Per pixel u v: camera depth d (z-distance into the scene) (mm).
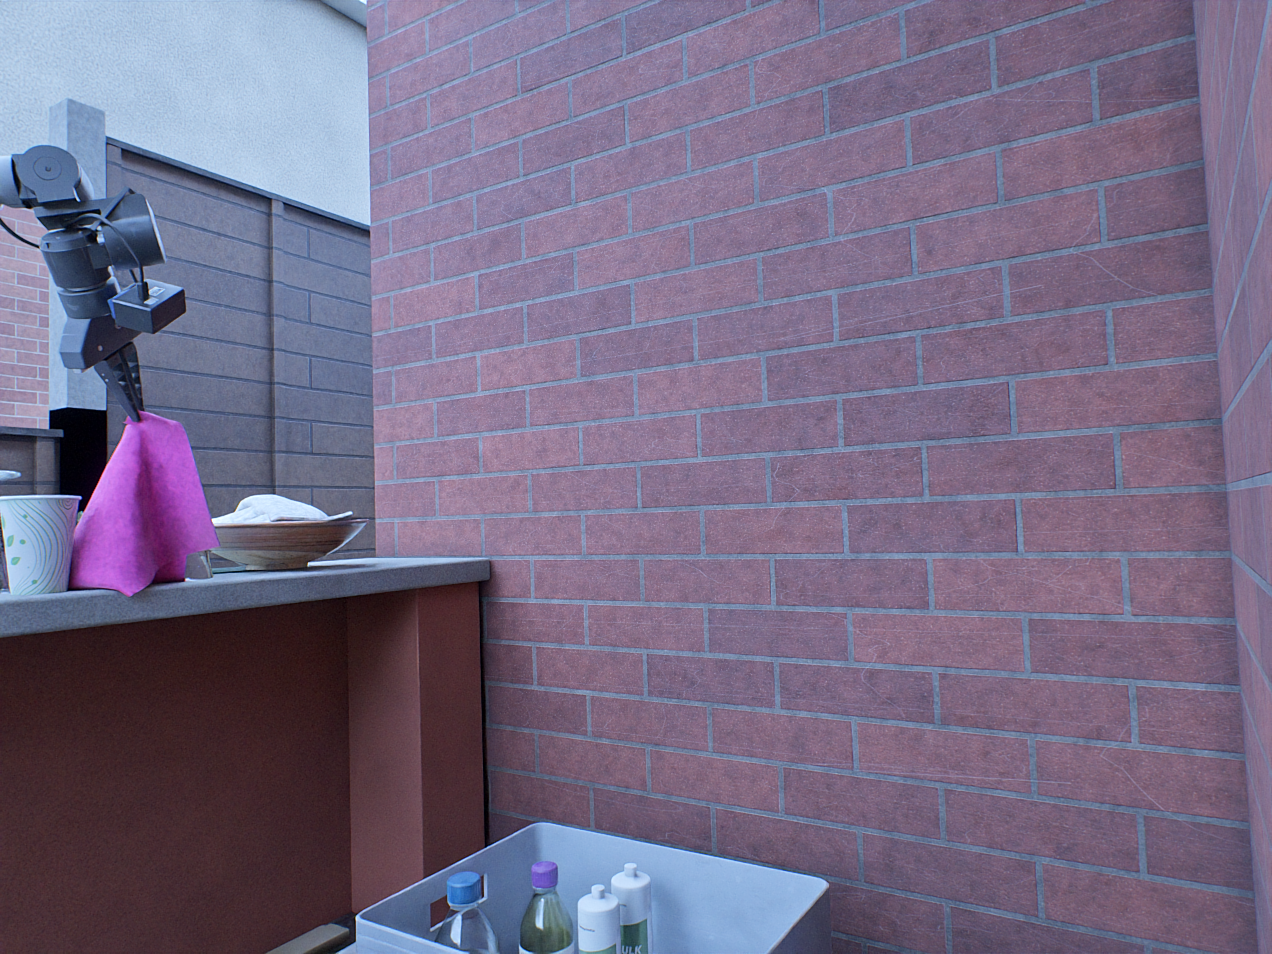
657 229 1378
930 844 1129
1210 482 976
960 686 1114
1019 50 1096
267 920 1344
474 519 1571
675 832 1332
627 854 1126
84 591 983
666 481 1357
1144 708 1005
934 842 1127
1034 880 1062
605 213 1433
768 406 1268
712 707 1304
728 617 1293
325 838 1442
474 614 1526
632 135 1408
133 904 1176
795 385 1246
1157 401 1006
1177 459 994
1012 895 1075
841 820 1193
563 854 1181
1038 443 1072
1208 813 969
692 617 1326
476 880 965
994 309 1104
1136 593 1012
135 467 1053
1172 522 995
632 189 1405
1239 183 607
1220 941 961
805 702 1226
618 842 1134
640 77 1402
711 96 1332
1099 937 1023
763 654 1262
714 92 1329
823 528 1218
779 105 1270
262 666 1361
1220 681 967
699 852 1309
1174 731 989
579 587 1441
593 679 1421
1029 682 1071
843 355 1209
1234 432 800
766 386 1270
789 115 1262
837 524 1207
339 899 1459
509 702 1516
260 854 1340
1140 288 1018
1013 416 1089
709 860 1062
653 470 1370
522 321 1522
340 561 1592
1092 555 1038
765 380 1271
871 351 1188
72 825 1118
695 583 1325
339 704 1481
